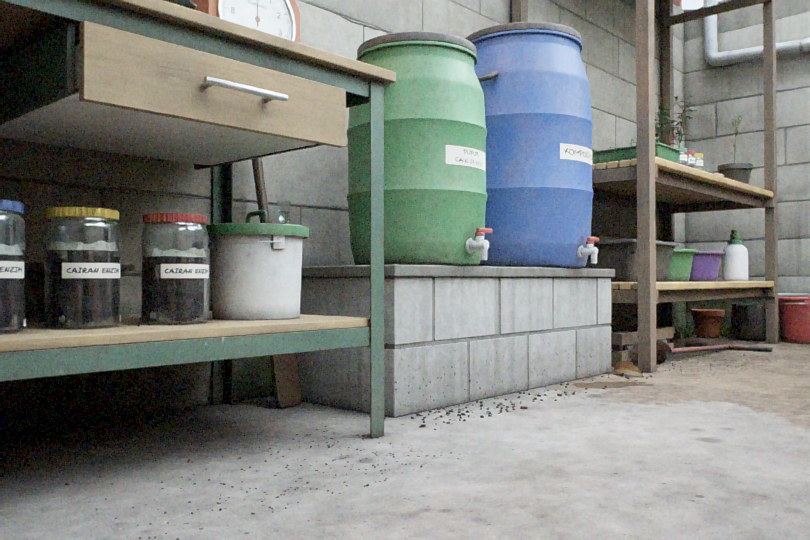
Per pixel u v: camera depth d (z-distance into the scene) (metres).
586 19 3.539
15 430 1.588
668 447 1.448
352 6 2.361
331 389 1.922
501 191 2.321
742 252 3.701
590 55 3.565
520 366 2.176
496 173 2.332
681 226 4.399
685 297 2.981
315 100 1.407
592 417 1.765
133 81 1.130
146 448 1.451
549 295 2.301
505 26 2.357
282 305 1.517
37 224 1.627
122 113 1.235
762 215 4.146
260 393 2.075
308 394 1.986
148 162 1.826
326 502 1.096
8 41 1.300
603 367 2.571
